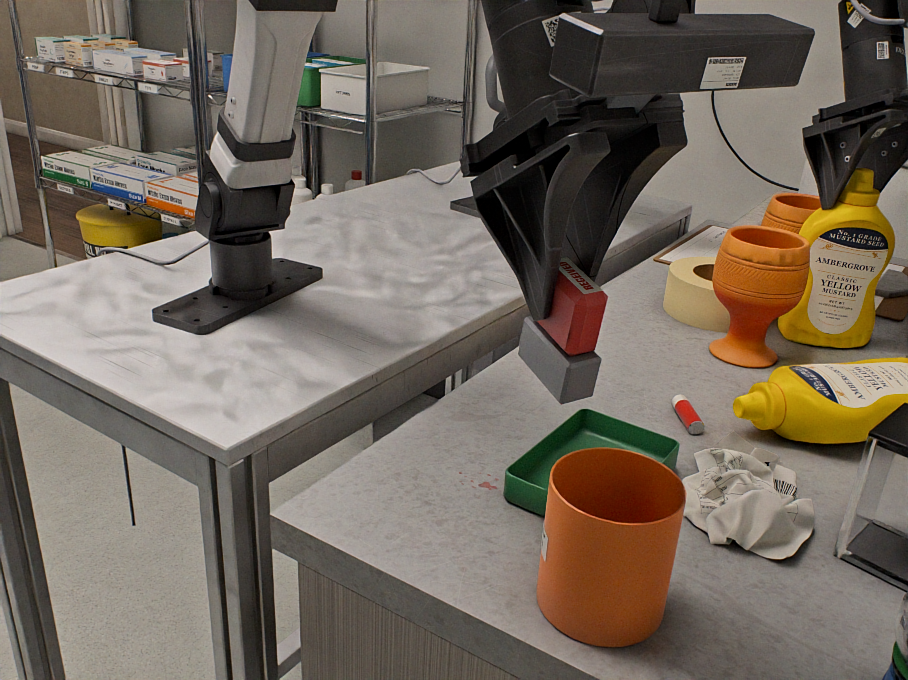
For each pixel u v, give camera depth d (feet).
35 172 8.798
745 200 6.323
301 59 2.329
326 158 8.454
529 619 1.688
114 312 2.743
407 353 2.578
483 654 1.710
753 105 6.071
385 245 3.518
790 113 5.953
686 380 2.710
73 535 6.386
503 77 1.442
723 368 2.806
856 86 2.726
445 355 2.772
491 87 6.569
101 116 17.016
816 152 2.854
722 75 1.185
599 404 2.530
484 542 1.904
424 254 3.438
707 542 1.947
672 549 1.589
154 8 9.095
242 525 2.162
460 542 1.899
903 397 2.326
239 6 2.258
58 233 12.805
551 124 1.302
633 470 1.741
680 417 2.443
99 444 7.548
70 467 7.199
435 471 2.155
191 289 2.959
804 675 1.592
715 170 6.372
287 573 6.125
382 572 1.801
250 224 2.687
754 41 1.182
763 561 1.894
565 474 1.722
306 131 8.372
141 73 7.718
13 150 17.503
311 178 8.503
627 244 3.804
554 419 2.433
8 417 2.956
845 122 2.683
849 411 2.268
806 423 2.301
